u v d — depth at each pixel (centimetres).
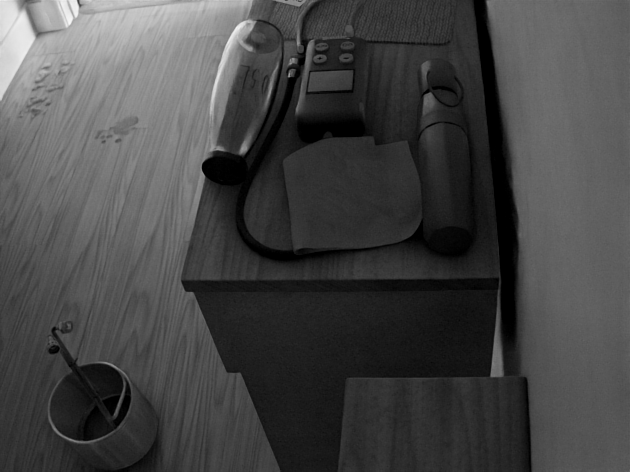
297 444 102.8
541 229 53.7
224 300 79.1
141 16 266.0
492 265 72.1
